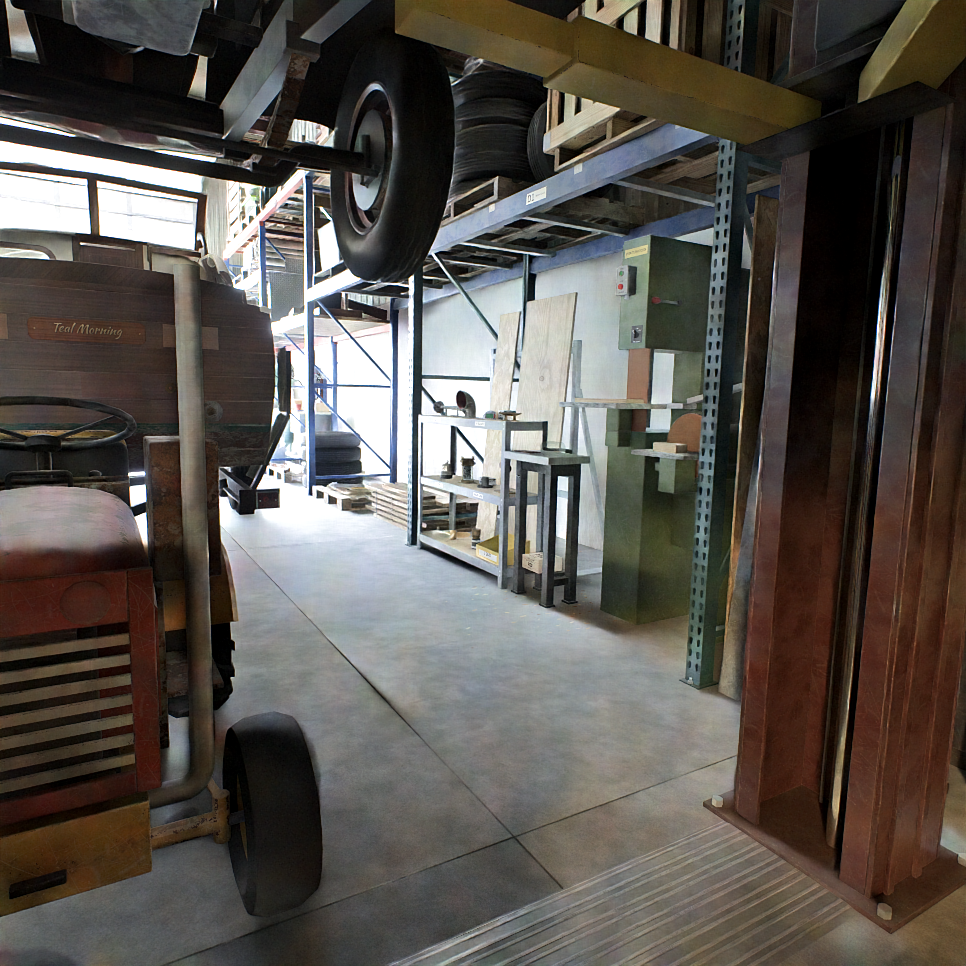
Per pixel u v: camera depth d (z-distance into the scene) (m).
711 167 3.220
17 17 9.584
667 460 3.035
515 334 4.727
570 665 2.865
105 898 1.493
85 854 1.154
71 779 1.281
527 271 5.316
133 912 1.455
